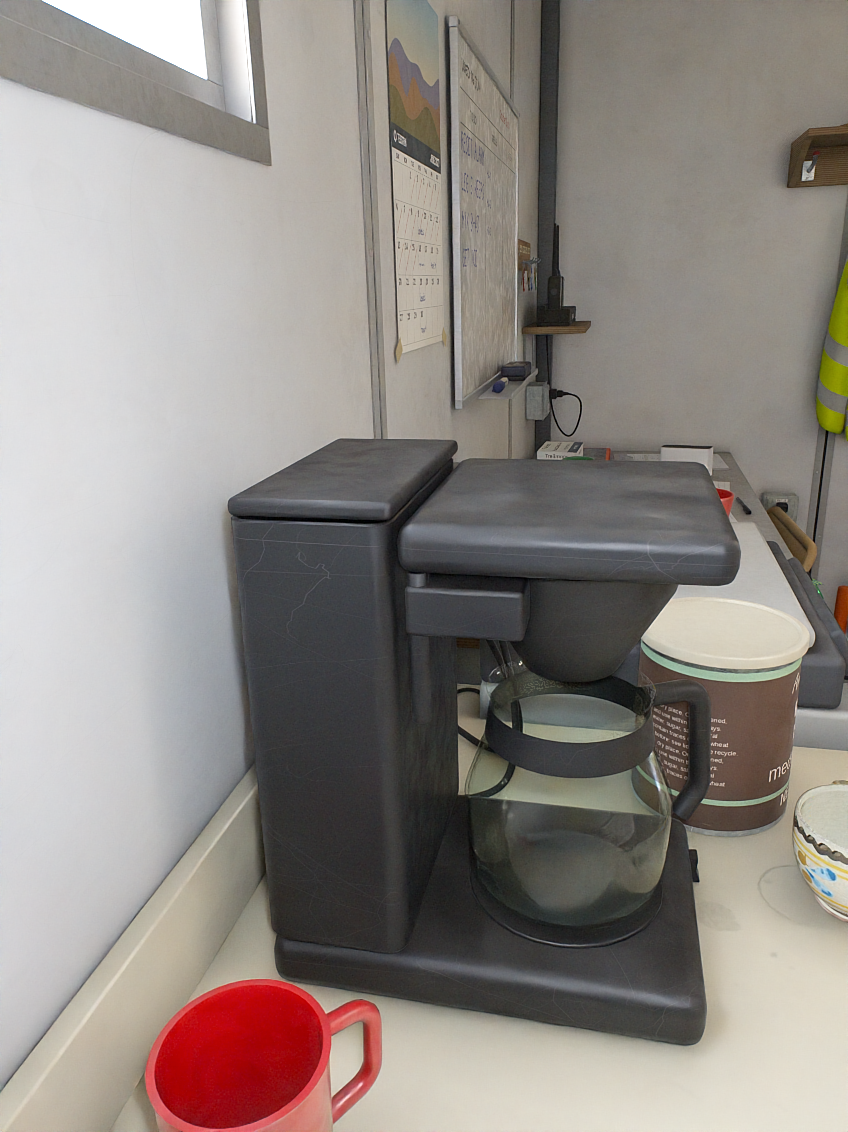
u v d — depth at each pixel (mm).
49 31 437
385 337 996
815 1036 512
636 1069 493
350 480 485
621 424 2775
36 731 418
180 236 531
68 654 439
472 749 834
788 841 687
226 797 630
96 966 477
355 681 469
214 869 576
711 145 2477
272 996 436
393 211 1007
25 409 400
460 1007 526
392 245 1009
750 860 665
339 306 831
